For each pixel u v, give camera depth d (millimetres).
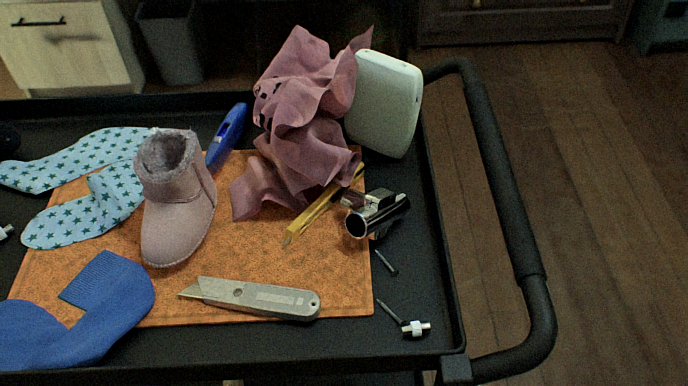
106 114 761
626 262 1527
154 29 1906
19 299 564
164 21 1884
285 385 851
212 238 614
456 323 517
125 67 1947
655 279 1489
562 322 1410
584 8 2105
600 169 1764
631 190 1702
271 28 2357
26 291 574
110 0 1837
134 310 545
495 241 1585
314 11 2441
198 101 752
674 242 1568
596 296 1458
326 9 2450
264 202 648
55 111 755
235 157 699
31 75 1955
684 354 1346
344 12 2430
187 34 1928
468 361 479
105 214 624
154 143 584
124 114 762
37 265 595
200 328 545
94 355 511
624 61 2144
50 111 755
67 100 742
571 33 2196
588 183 1725
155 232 568
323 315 547
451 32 2171
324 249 601
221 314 551
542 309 474
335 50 2238
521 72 2112
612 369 1325
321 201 621
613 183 1723
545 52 2196
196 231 585
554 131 1888
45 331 536
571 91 2029
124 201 648
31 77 1961
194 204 583
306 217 609
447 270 552
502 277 1504
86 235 618
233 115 704
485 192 1710
